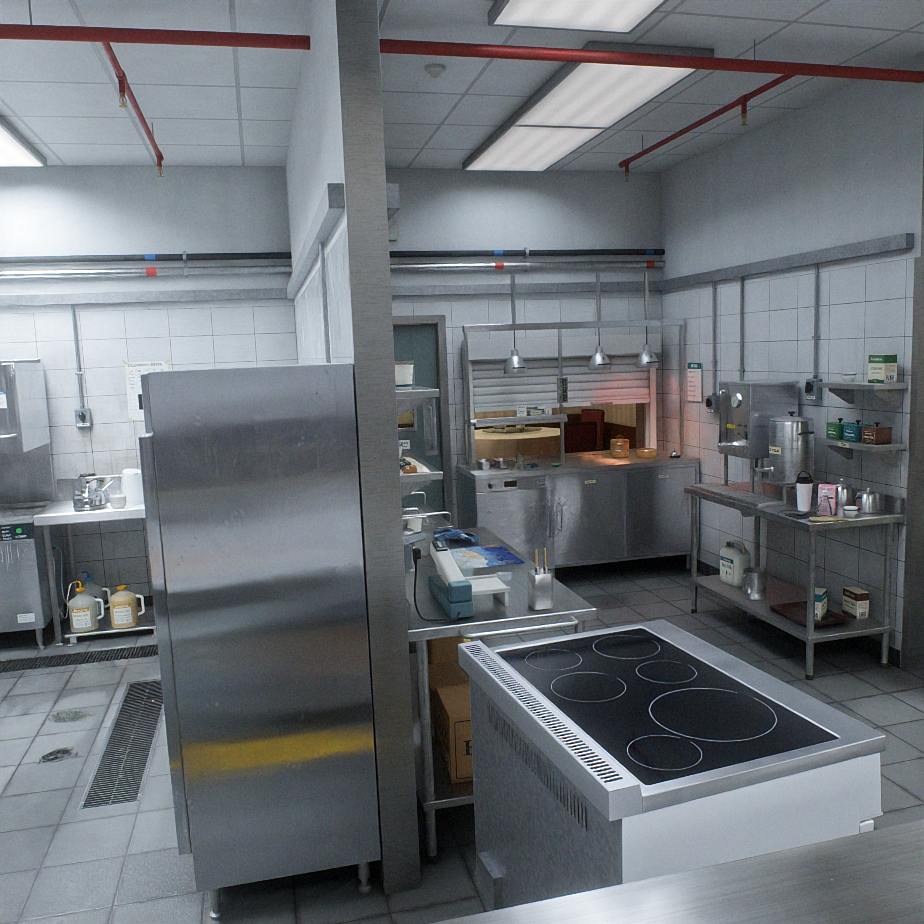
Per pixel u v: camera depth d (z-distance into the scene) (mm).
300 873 2673
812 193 4899
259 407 2466
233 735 2565
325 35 2724
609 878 1690
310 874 2880
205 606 2497
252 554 2513
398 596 2640
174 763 2533
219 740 2557
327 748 2644
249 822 2611
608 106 4609
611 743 1855
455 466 6571
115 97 4257
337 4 2380
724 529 6133
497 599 3081
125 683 4689
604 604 5815
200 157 5599
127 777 3613
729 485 5458
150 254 5794
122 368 5886
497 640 5175
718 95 4644
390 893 2759
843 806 1812
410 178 6215
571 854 1862
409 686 2686
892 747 3602
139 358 5906
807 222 4964
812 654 4342
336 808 2676
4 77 3876
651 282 6733
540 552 6159
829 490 4386
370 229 2481
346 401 2526
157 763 3729
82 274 5686
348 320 2619
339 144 2534
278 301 6092
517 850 2195
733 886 1511
